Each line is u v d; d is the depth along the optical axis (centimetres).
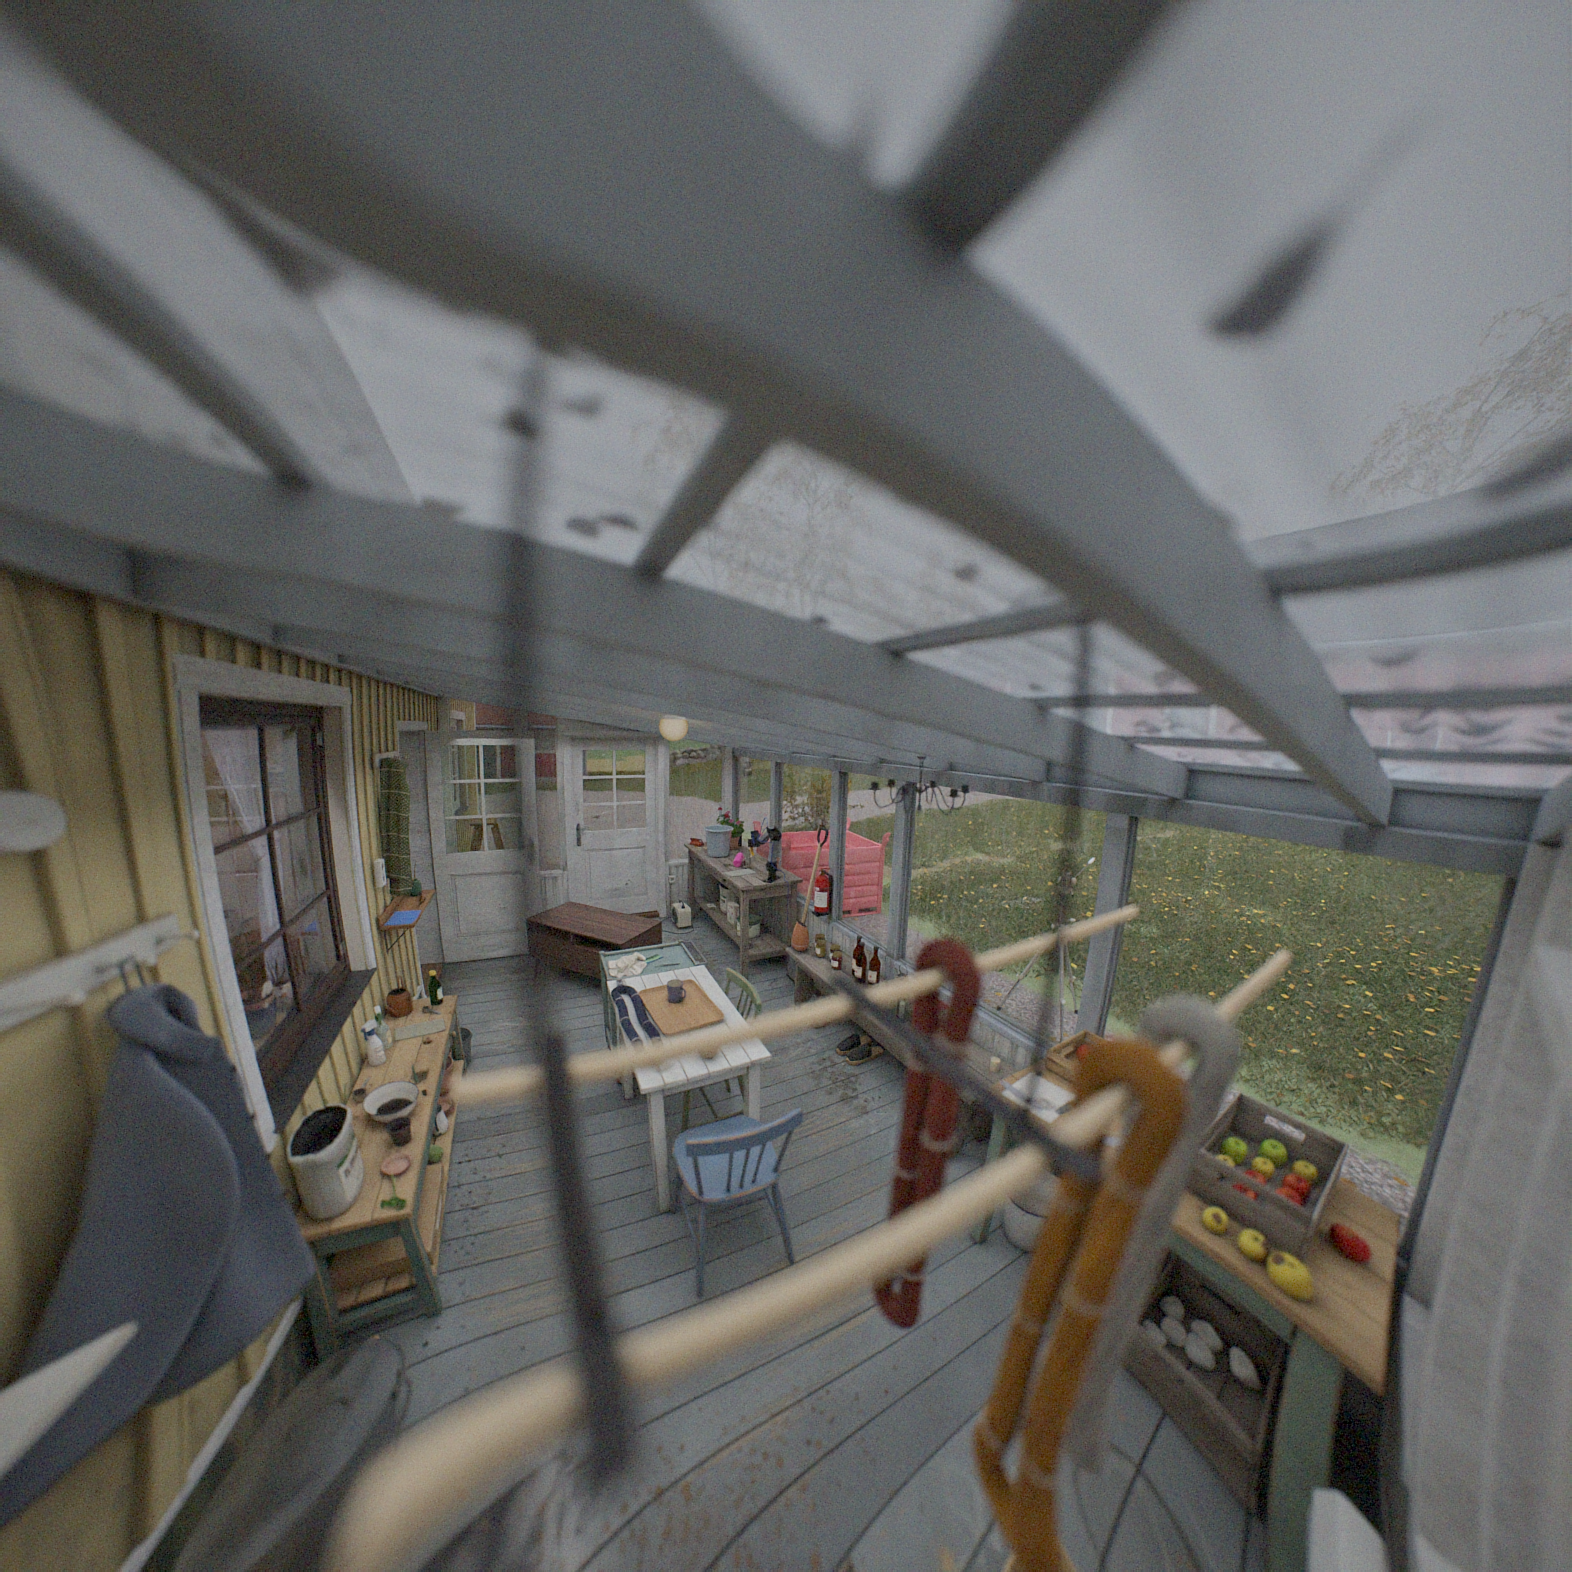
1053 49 12.0
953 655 99.9
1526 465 24.0
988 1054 233.4
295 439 43.2
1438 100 14.8
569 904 415.6
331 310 27.7
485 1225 166.9
